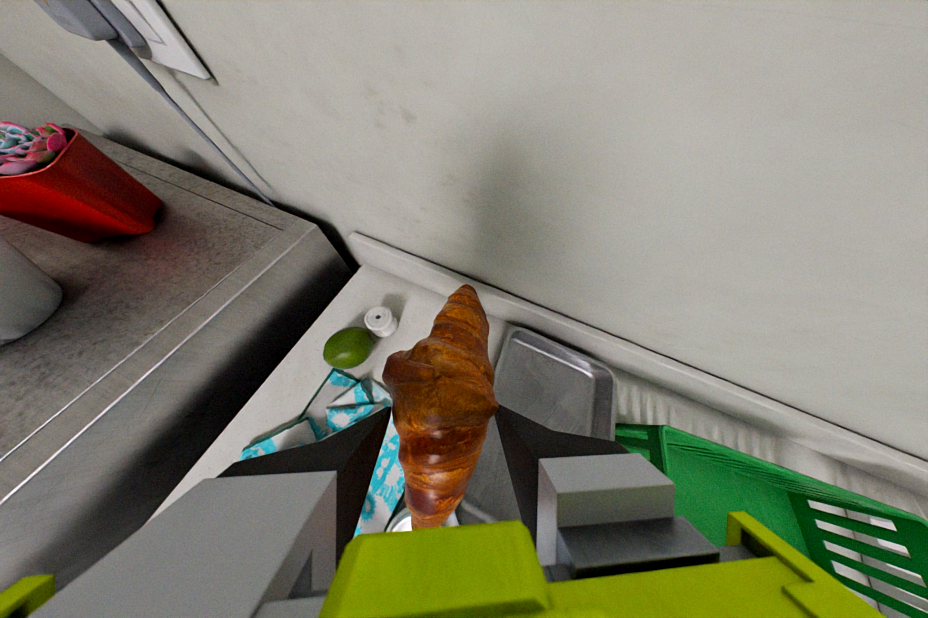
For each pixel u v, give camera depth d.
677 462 0.302
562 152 0.147
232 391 0.301
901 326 0.155
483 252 0.273
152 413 0.225
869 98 0.088
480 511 0.256
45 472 0.173
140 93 0.276
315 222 0.394
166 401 0.232
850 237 0.125
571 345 0.359
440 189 0.215
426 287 0.396
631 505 0.057
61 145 0.219
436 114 0.158
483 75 0.129
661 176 0.136
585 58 0.108
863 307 0.154
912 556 0.218
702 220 0.148
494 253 0.266
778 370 0.243
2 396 0.189
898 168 0.099
